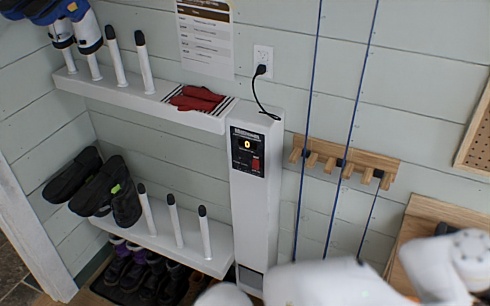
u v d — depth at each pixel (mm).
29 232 1676
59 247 1894
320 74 1170
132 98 1391
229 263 1745
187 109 1287
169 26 1315
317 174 1421
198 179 1768
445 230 1168
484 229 1213
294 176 1480
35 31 1466
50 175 1726
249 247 1675
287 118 1326
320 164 1385
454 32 937
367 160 1257
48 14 1175
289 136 1371
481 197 1175
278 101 1300
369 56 1070
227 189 1717
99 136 1918
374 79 1104
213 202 1825
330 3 1030
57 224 1842
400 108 1121
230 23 1201
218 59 1305
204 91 1359
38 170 1657
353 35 1054
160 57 1425
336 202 1390
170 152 1739
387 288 583
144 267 2103
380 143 1222
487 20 890
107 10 1396
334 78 1157
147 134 1734
